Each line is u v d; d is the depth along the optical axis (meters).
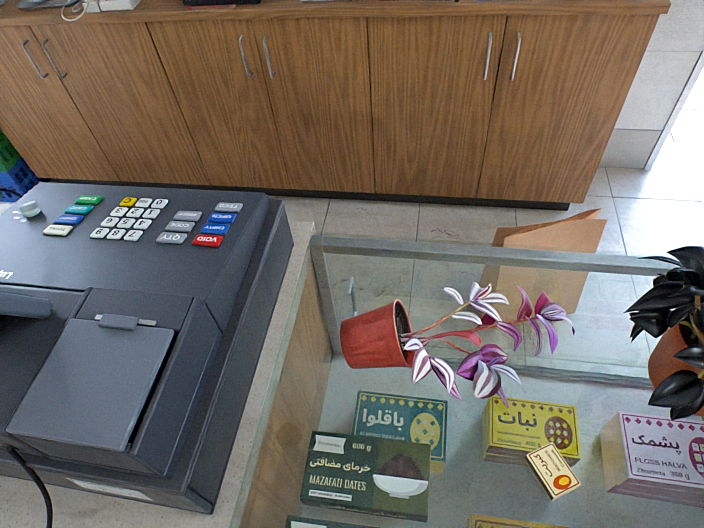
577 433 0.873
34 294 0.550
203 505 0.523
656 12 1.297
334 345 1.089
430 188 1.959
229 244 0.600
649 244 1.849
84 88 1.851
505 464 0.937
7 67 1.831
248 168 2.042
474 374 0.600
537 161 1.767
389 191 2.010
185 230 0.624
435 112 1.678
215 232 0.616
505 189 1.896
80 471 0.494
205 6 1.533
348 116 1.752
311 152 1.915
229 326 0.588
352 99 1.693
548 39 1.418
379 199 2.125
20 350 0.504
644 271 0.730
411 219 2.048
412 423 0.924
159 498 0.518
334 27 1.500
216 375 0.548
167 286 0.547
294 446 0.827
